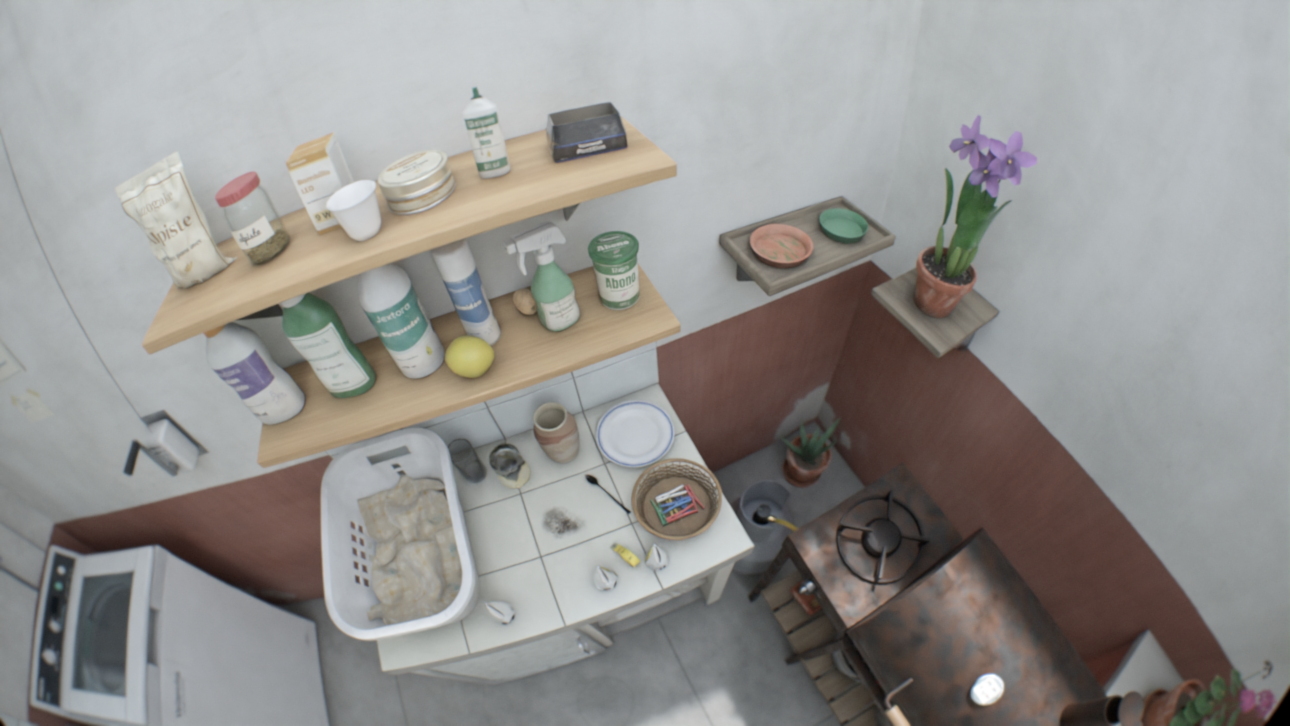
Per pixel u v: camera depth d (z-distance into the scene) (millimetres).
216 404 758
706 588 1326
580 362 775
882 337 1429
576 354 783
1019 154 671
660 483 1056
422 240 536
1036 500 888
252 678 808
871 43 893
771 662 1241
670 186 924
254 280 501
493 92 681
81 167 400
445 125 680
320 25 508
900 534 853
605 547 945
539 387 1112
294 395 689
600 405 1251
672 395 1370
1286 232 252
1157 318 539
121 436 664
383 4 532
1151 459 556
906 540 872
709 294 1163
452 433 1092
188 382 698
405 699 1142
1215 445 403
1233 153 329
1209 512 394
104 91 373
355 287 771
